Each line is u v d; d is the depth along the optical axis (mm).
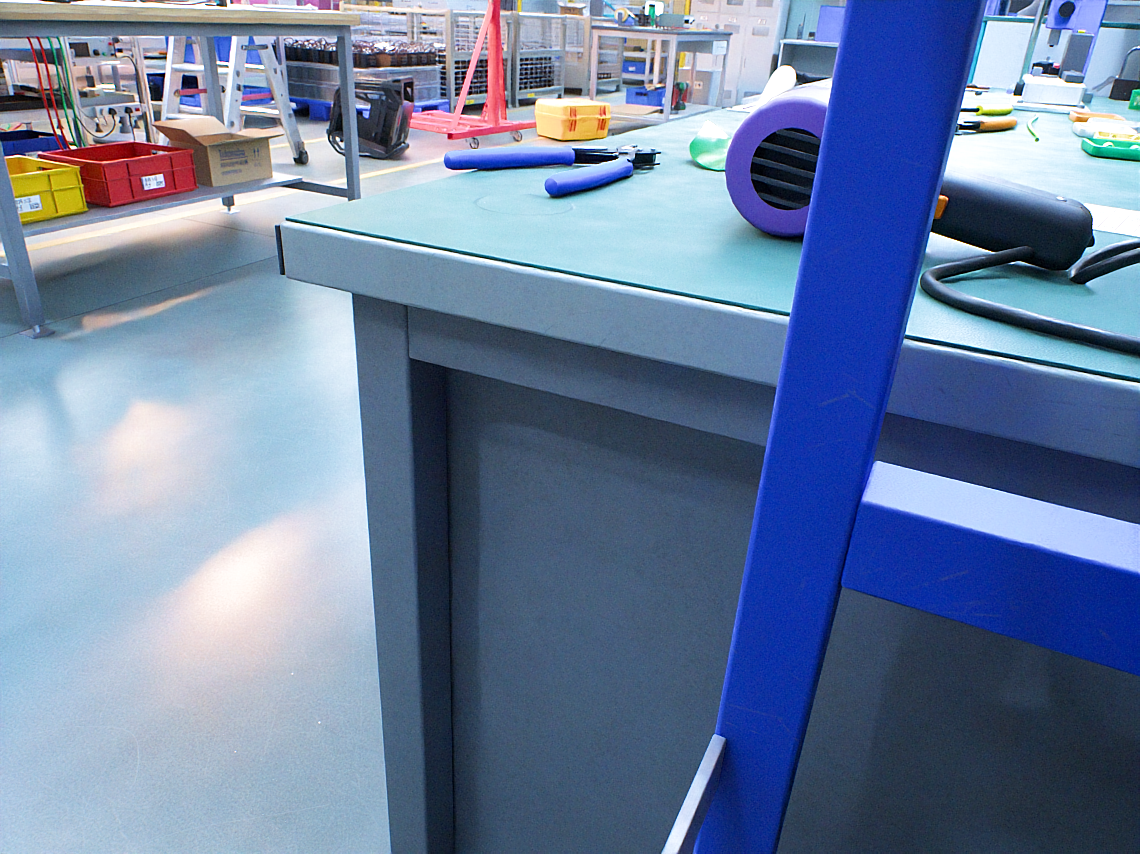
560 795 652
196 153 3217
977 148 911
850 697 499
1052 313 382
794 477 294
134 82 6729
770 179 466
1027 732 457
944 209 444
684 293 380
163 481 1720
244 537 1560
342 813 1046
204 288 2830
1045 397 327
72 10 2214
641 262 421
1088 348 341
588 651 578
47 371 2167
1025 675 445
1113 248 449
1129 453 322
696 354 385
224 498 1675
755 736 348
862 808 528
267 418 1998
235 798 1057
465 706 660
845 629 482
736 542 491
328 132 5228
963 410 343
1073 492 356
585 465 517
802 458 290
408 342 485
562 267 405
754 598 321
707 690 545
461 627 625
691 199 572
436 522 565
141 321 2523
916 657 469
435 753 653
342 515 1644
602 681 583
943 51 225
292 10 2996
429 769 650
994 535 272
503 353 456
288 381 2193
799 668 325
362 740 1150
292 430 1950
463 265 421
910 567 288
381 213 485
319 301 2775
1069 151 933
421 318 471
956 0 220
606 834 646
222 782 1077
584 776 631
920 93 231
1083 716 440
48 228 2599
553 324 412
